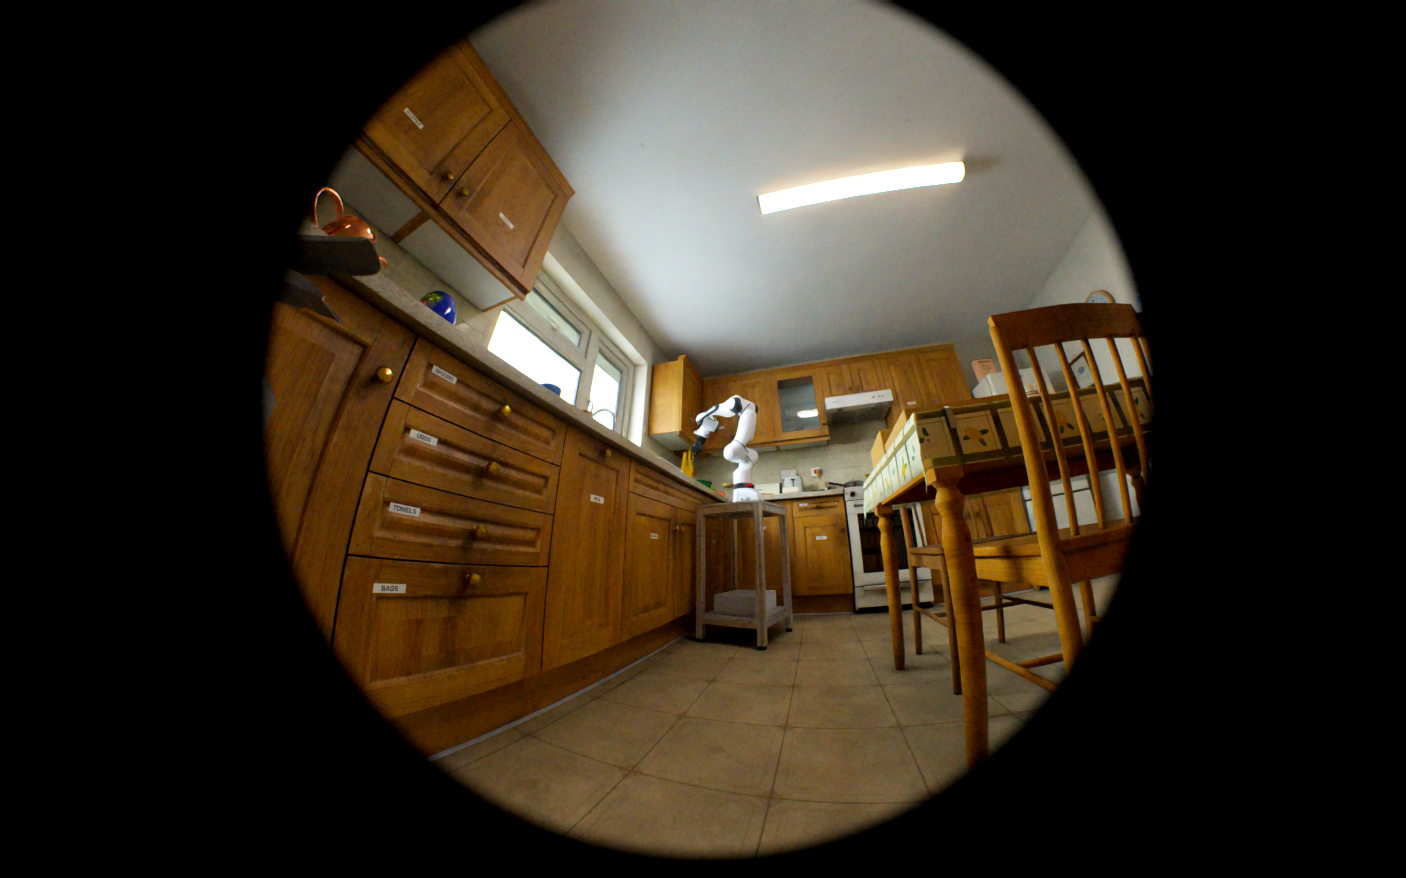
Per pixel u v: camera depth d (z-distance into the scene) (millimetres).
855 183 1619
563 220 1915
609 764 529
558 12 907
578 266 2077
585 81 1191
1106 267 1525
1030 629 1034
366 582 393
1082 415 422
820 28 989
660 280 2458
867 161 1551
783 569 1866
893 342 3168
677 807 412
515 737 575
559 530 877
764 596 1507
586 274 2163
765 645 1399
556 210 1411
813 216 1921
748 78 1211
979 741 385
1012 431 549
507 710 623
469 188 931
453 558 560
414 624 451
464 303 1219
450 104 816
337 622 333
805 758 546
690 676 1083
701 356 3453
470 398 663
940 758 456
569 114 1326
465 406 654
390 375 468
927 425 615
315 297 204
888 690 824
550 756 528
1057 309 472
